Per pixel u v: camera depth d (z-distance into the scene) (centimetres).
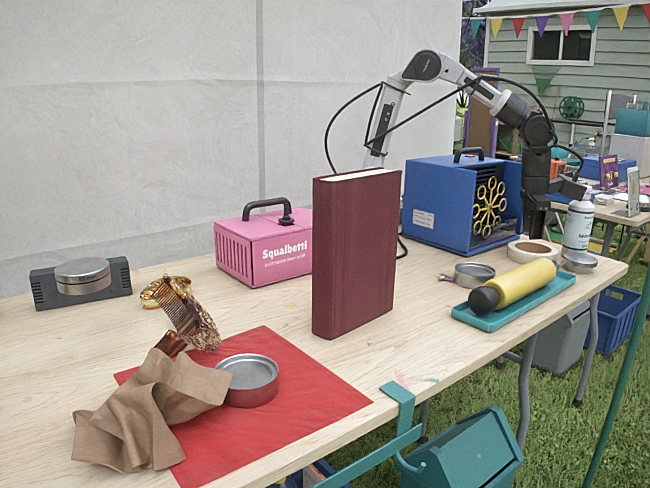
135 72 93.4
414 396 53.1
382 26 130.0
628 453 139.2
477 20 454.1
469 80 87.8
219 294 80.3
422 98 147.5
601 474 131.5
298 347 64.0
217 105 106.8
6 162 83.0
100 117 91.7
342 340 65.9
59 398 51.4
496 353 64.2
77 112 88.7
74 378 55.4
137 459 39.9
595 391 172.6
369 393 54.2
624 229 390.4
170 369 54.4
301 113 121.3
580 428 149.4
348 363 60.3
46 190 89.0
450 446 99.5
